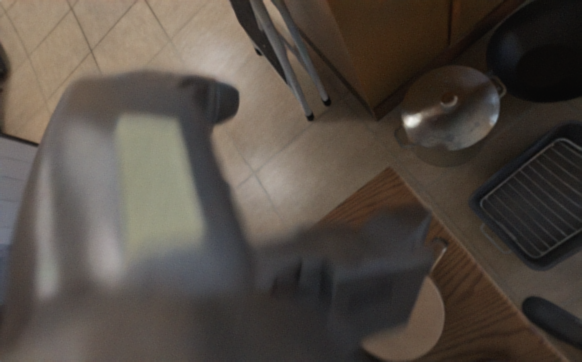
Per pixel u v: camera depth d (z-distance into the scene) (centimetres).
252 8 80.0
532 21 98.3
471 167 101.5
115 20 192.2
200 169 6.3
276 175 128.7
